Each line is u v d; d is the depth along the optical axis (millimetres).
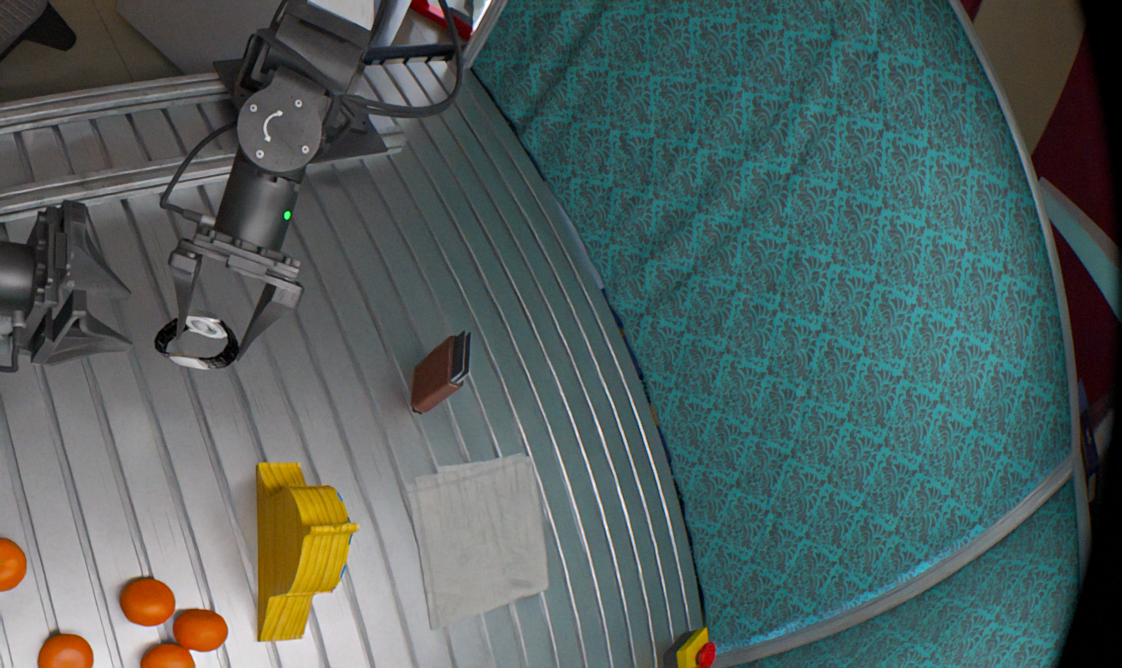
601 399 725
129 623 637
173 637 629
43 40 1952
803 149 363
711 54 491
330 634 620
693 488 619
